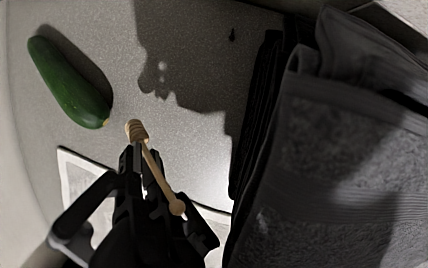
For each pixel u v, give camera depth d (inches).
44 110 9.27
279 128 3.25
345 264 3.84
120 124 9.20
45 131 9.86
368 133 2.49
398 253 3.83
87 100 7.19
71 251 2.51
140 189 4.74
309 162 2.88
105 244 3.03
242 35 7.26
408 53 3.23
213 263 12.97
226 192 10.26
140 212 4.08
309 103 2.75
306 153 2.89
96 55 7.90
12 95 9.05
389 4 3.32
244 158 7.41
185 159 9.65
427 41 3.83
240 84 8.06
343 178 2.79
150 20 7.21
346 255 3.66
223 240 11.70
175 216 4.78
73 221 2.74
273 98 4.36
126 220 3.81
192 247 4.66
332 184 2.85
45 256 13.77
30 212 12.18
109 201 11.18
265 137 4.67
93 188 3.60
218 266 13.14
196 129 8.99
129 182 4.60
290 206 3.28
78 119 7.21
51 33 7.45
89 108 7.23
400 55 2.92
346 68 2.50
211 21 7.12
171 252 3.92
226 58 7.68
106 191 3.83
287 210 3.33
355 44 2.63
